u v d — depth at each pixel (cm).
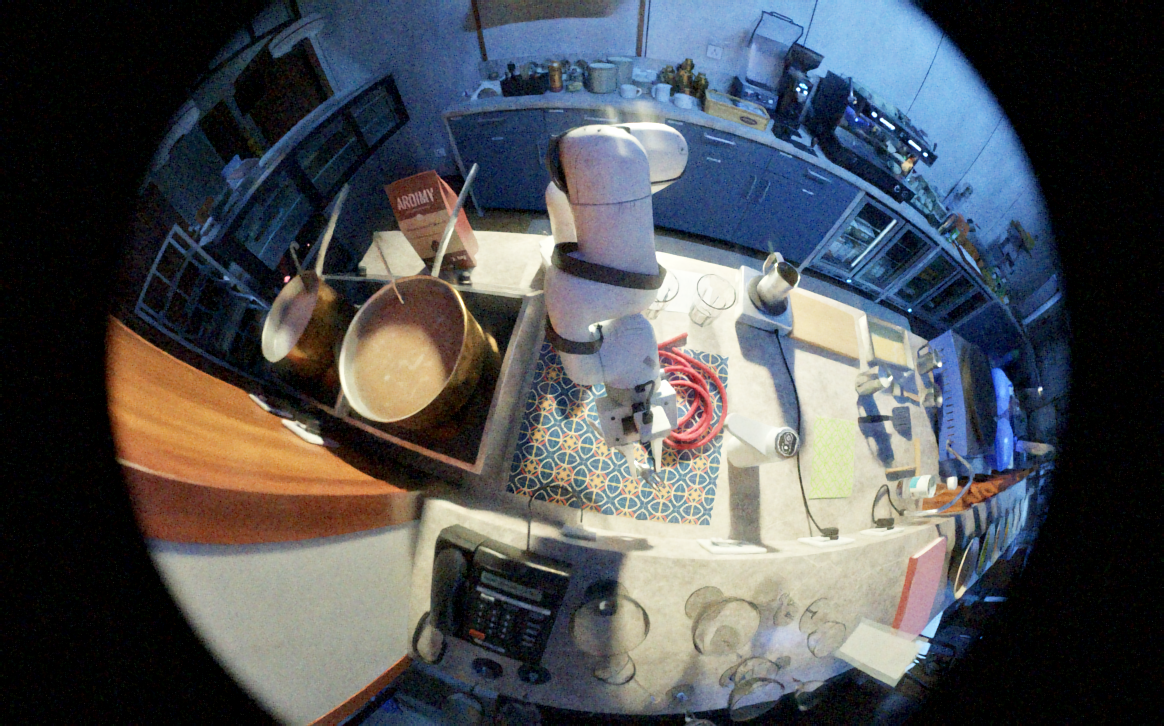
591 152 20.5
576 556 37.8
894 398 58.0
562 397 60.9
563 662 30.2
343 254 162.7
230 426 18.0
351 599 20.4
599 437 58.0
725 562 36.3
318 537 18.0
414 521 37.7
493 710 83.4
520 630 29.3
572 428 58.7
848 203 118.4
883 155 87.9
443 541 33.2
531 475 55.3
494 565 31.4
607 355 34.6
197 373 22.5
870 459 52.6
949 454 42.8
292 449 26.9
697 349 64.4
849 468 52.4
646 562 37.2
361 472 35.0
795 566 34.6
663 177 31.5
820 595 31.4
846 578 31.7
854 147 89.9
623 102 112.9
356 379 41.4
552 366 63.3
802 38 66.0
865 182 101.0
